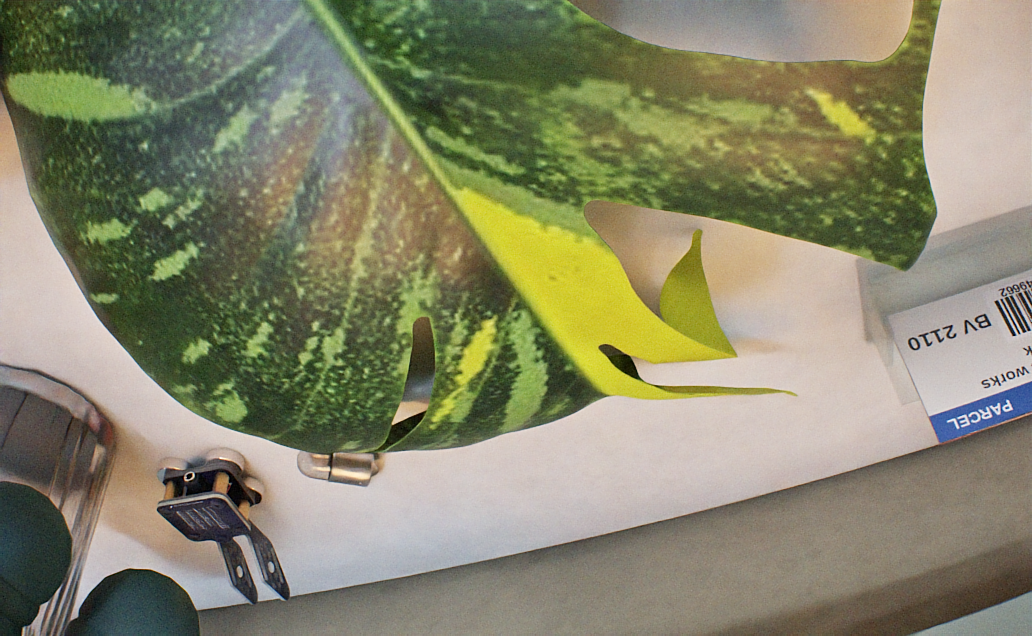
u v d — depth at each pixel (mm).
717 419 363
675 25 240
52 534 75
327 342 225
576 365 248
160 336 235
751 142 179
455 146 195
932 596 344
